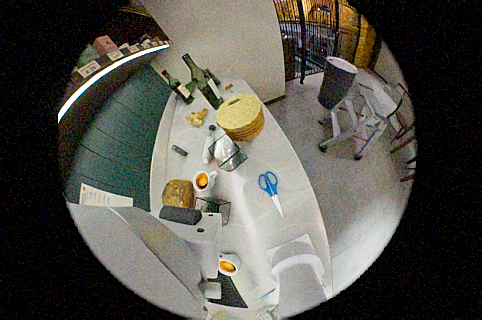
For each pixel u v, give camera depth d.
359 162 0.673
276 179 0.258
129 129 0.294
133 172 0.264
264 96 1.401
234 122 0.276
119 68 0.123
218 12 0.366
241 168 0.315
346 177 0.712
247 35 0.623
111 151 0.188
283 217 0.210
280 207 0.223
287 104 1.429
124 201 0.175
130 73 0.263
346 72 0.507
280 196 0.240
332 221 0.585
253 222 0.231
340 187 0.708
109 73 0.087
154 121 0.471
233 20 0.463
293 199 0.223
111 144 0.192
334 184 0.759
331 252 0.374
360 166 0.648
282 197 0.236
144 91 0.417
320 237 0.139
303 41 0.780
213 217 0.098
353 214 0.473
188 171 0.385
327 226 0.586
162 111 0.562
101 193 0.100
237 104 0.305
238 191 0.286
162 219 0.063
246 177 0.297
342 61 0.572
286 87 1.594
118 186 0.177
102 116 0.154
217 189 0.311
